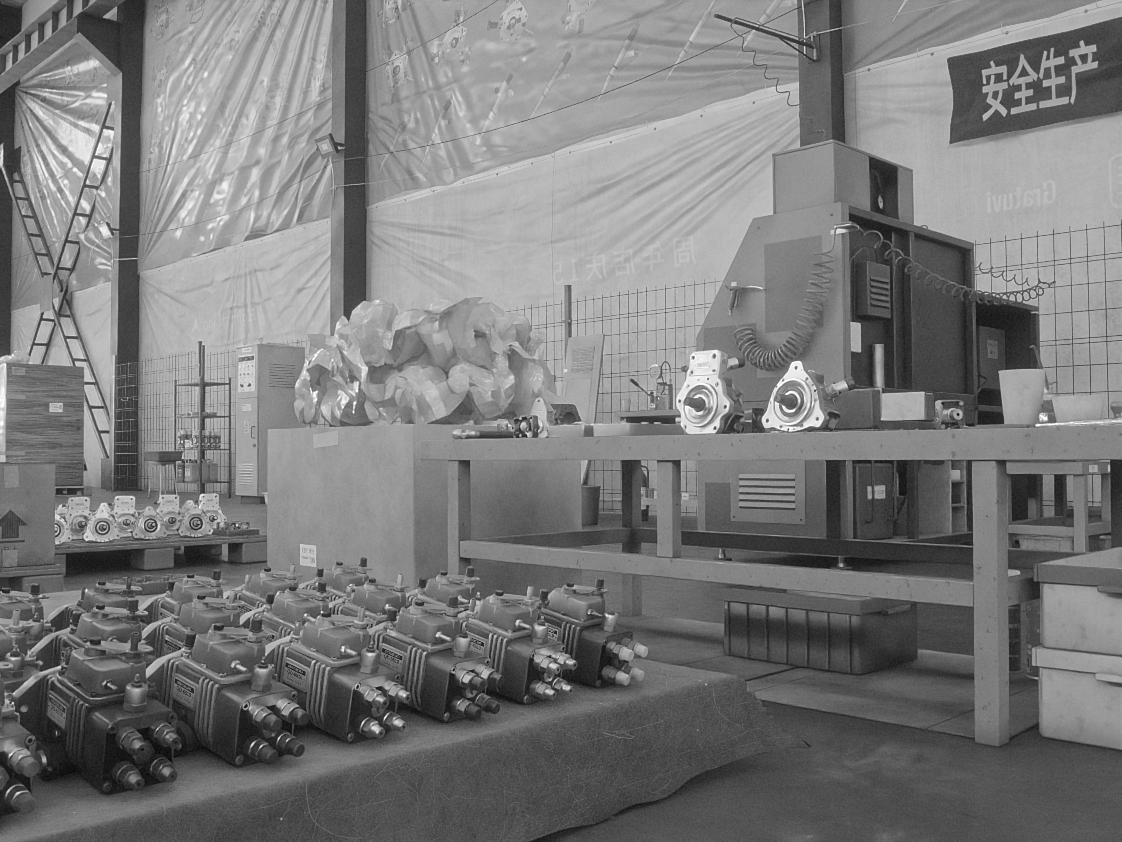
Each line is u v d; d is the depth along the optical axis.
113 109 17.193
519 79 10.254
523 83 10.219
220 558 5.410
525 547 2.730
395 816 1.269
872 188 5.069
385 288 11.824
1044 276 6.808
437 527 3.249
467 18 10.839
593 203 9.600
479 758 1.376
